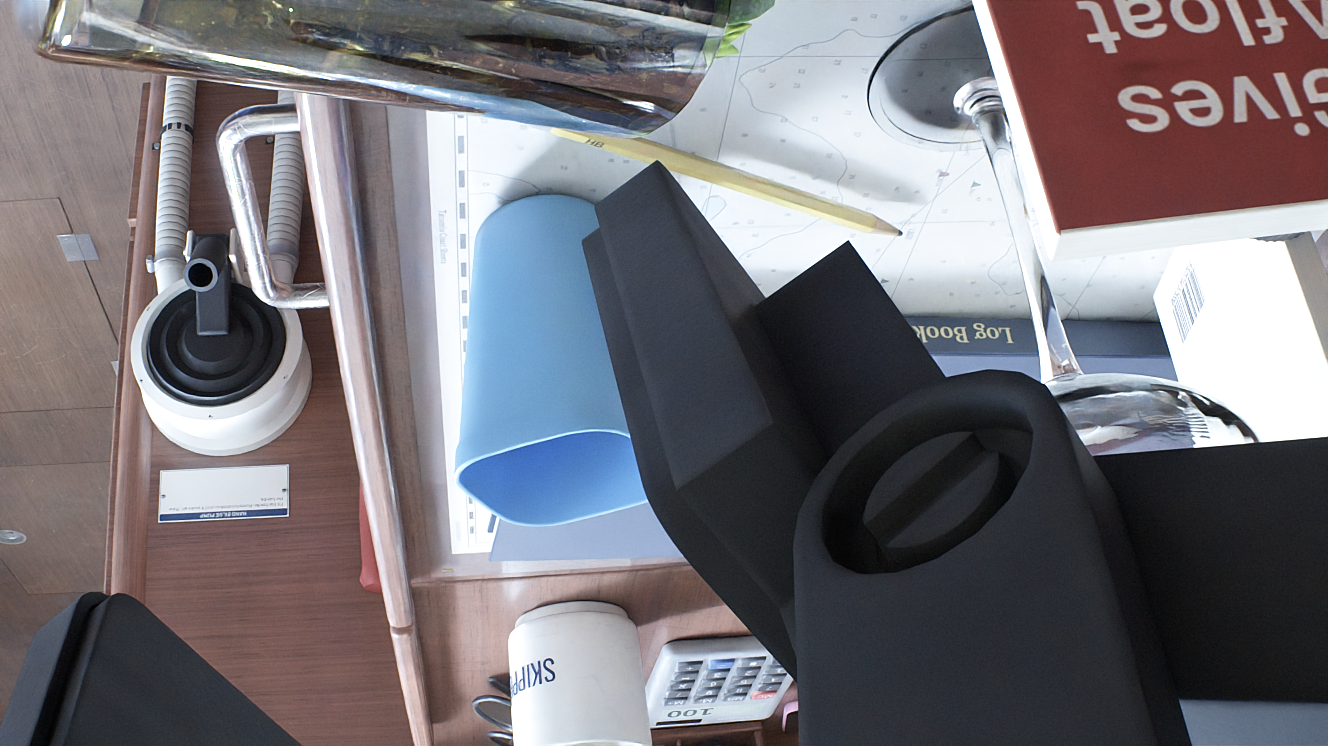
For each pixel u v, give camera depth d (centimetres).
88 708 9.1
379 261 54.0
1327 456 5.2
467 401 47.4
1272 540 5.1
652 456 6.9
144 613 10.4
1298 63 24.4
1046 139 23.9
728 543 6.4
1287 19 24.9
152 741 9.5
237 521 124.2
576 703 84.1
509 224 49.9
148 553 121.8
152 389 121.9
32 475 241.2
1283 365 49.6
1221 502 5.4
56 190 175.0
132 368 129.6
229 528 123.8
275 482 126.3
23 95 158.9
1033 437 5.5
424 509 73.8
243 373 123.1
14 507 251.3
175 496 124.5
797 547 5.9
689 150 50.3
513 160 49.6
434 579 82.3
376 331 58.3
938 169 52.9
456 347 60.0
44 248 185.2
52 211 178.6
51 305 197.1
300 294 56.5
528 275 48.5
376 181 49.7
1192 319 57.9
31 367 210.7
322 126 42.5
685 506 6.5
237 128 47.0
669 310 7.6
